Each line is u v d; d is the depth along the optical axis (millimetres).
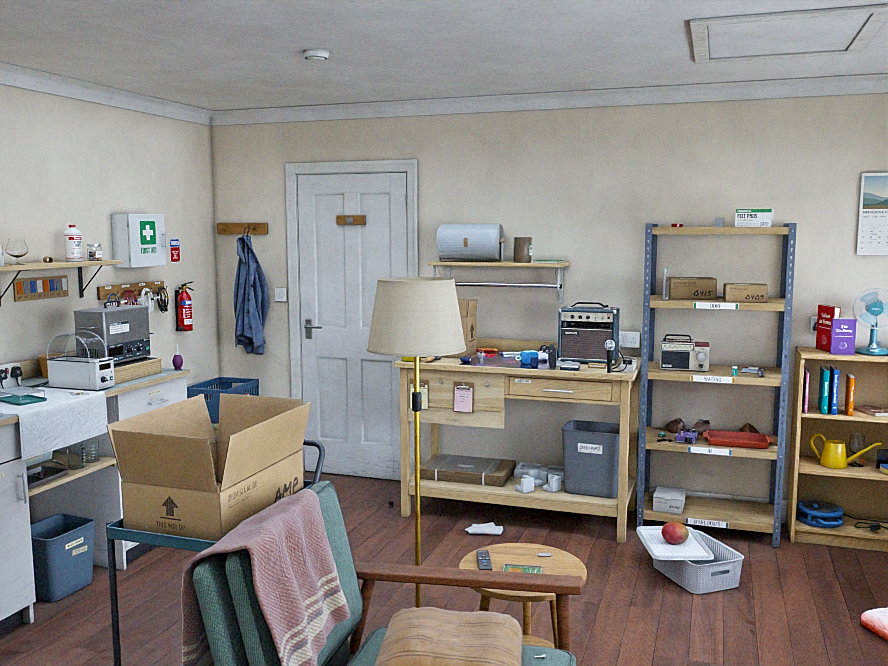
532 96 4618
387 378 5185
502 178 4779
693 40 3236
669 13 2889
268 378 5460
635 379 4531
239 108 5159
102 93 4392
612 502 4248
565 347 4414
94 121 4376
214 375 5520
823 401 4108
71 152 4230
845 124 4169
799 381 4109
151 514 2304
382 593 3639
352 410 5287
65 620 3392
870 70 3944
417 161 4929
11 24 3029
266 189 5290
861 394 4280
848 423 4317
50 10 2836
